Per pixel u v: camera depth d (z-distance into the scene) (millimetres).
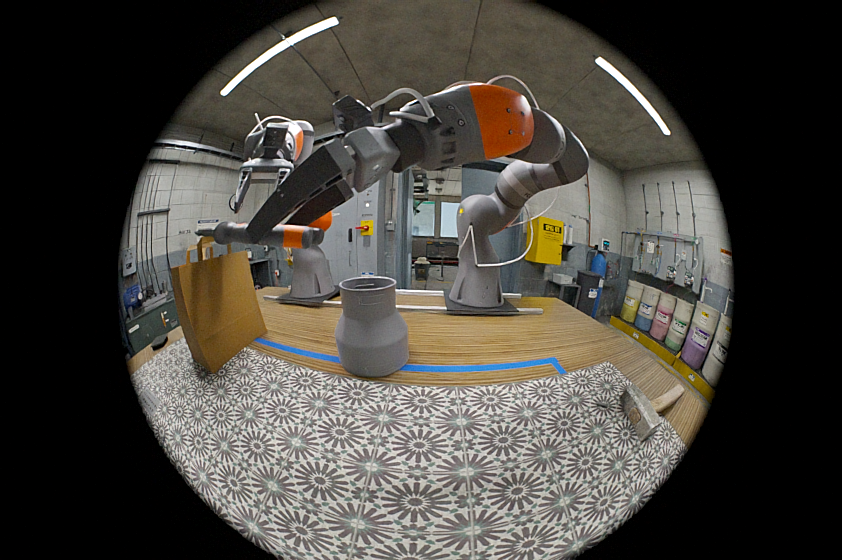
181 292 126
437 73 934
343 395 267
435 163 170
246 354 295
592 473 69
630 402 130
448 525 67
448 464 156
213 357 193
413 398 280
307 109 1197
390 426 217
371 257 1871
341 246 1847
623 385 198
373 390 291
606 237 1932
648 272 1247
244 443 96
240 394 179
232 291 291
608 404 169
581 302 1847
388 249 2161
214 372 184
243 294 336
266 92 519
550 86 694
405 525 67
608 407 169
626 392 154
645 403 95
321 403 237
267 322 483
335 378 306
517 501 82
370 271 1911
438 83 1108
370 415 234
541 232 1753
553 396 249
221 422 98
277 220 100
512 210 563
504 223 634
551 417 203
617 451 74
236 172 1325
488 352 423
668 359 584
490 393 286
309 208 167
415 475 140
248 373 240
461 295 716
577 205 1863
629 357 277
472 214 599
